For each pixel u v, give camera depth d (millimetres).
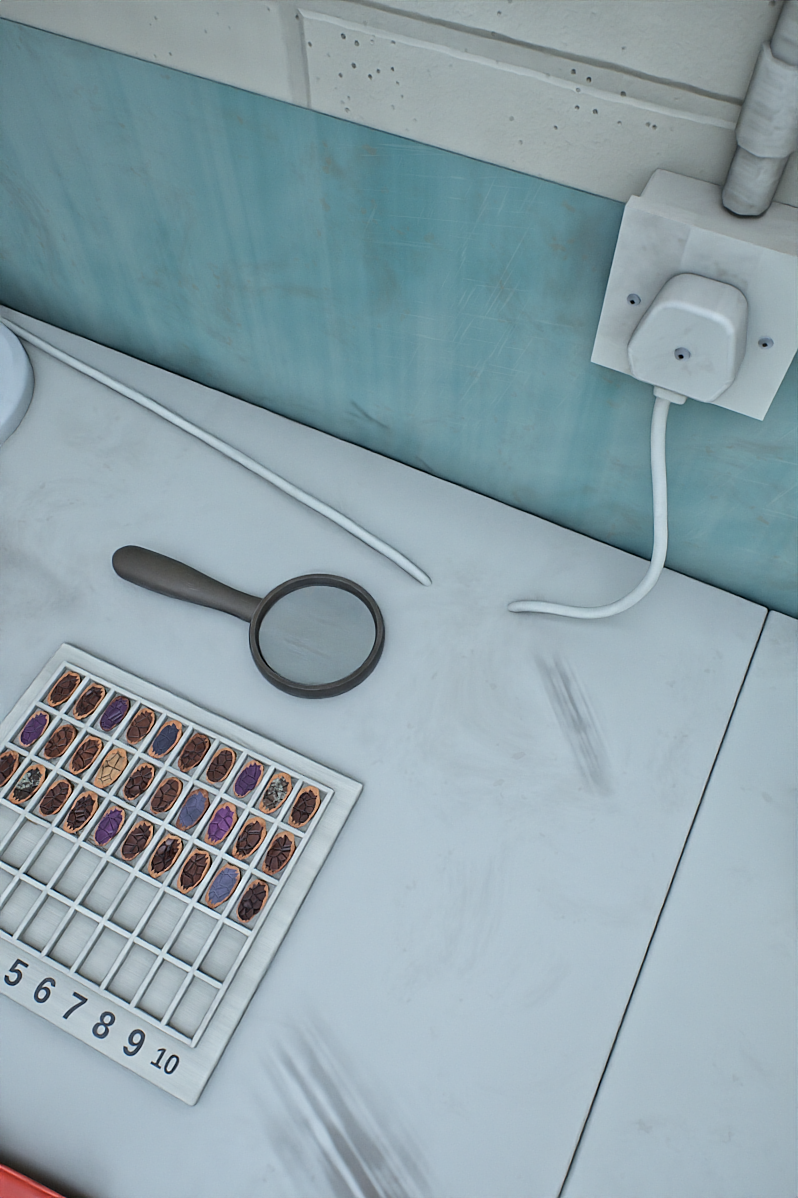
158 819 494
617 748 525
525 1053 446
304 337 579
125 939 467
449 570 588
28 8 472
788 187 362
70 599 581
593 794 512
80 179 559
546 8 351
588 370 488
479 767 520
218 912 474
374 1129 430
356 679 537
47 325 707
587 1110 434
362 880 489
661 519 466
